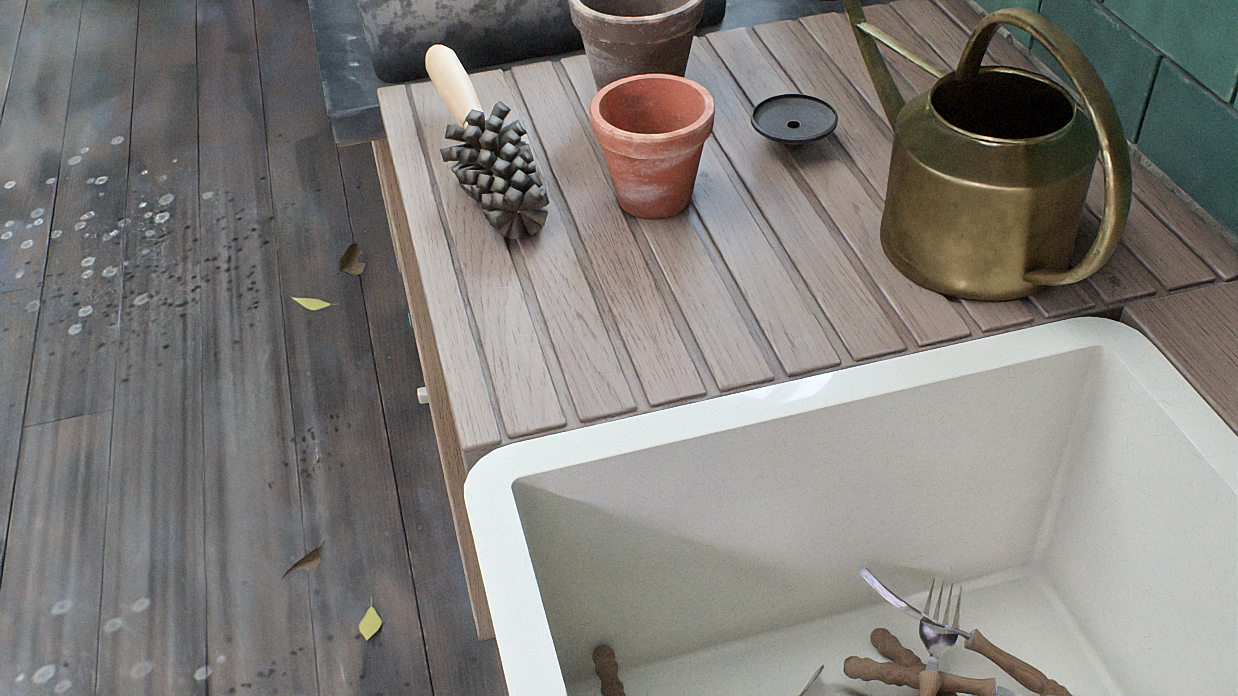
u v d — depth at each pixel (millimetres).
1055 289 812
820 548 837
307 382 2095
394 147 980
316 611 1736
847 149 949
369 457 1956
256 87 2867
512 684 607
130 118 2785
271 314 2237
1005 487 849
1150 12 856
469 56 1101
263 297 2275
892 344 779
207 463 1963
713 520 786
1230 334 771
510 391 762
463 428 740
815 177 922
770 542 818
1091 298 809
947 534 867
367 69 1122
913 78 1024
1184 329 777
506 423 742
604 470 728
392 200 1176
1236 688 713
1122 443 778
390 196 1173
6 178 2620
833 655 875
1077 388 798
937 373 760
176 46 3039
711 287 830
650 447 725
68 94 2882
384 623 1715
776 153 956
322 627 1715
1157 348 770
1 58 3032
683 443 731
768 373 764
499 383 768
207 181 2577
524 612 639
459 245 878
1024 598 904
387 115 1017
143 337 2204
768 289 825
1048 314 794
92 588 1784
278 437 1999
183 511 1888
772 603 865
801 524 814
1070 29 955
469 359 786
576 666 851
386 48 1073
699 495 766
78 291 2314
